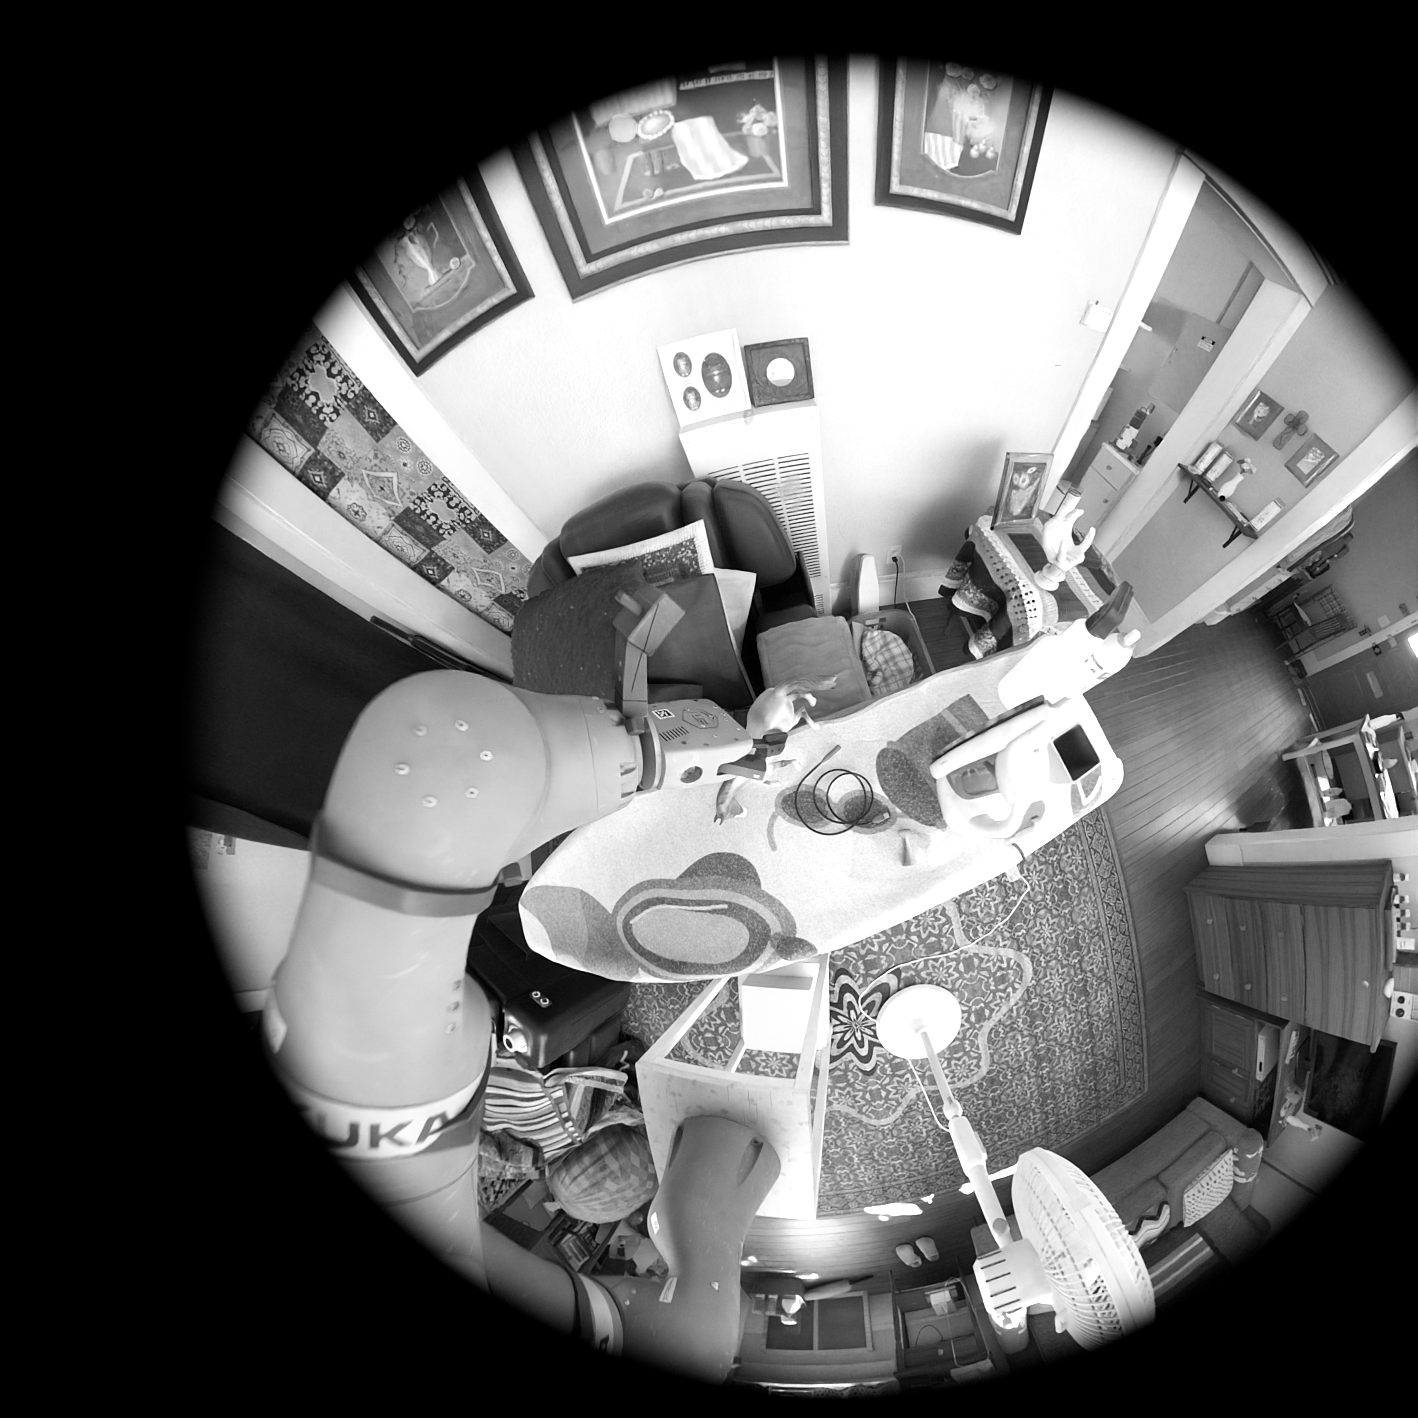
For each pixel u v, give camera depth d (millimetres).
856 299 404
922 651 1354
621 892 447
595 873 455
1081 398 637
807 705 713
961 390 667
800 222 209
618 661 190
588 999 764
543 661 448
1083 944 1108
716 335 421
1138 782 1371
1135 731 1472
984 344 519
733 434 628
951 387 658
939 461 928
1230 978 719
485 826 85
